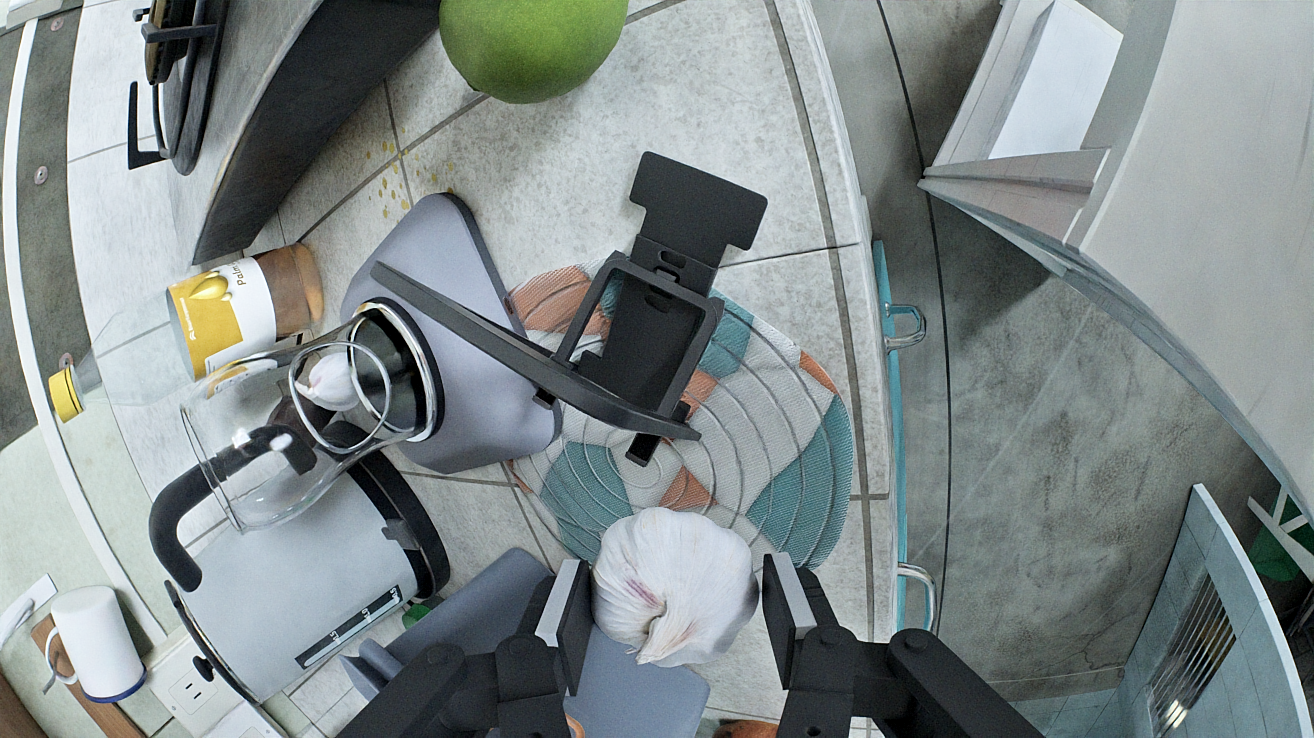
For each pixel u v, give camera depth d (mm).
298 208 277
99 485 198
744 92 144
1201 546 603
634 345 192
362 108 214
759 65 138
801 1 129
